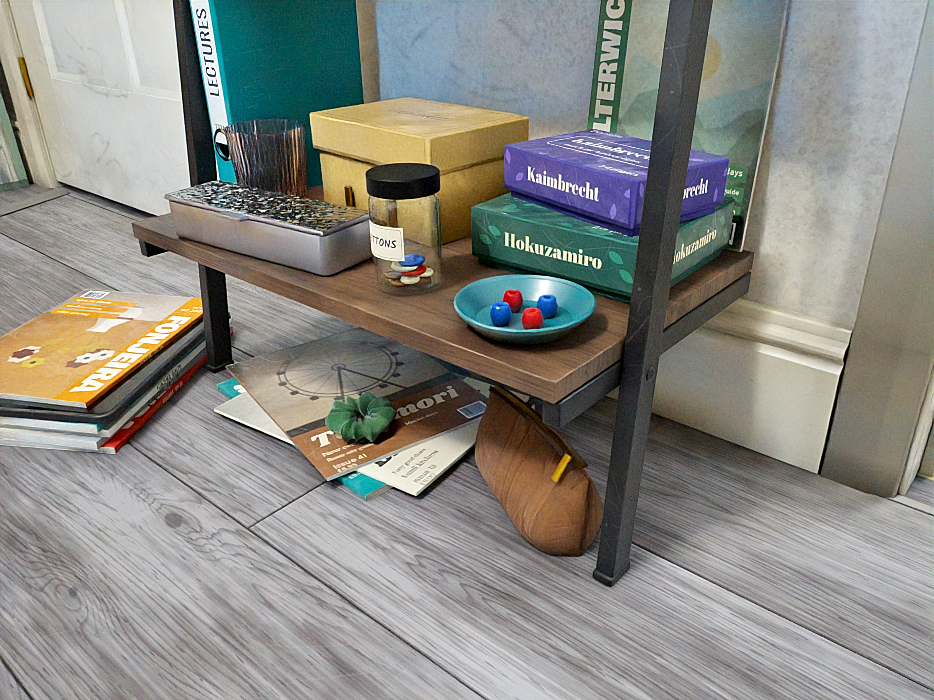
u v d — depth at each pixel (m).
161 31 1.213
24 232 1.412
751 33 0.623
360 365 0.895
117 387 0.802
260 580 0.609
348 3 0.862
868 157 0.609
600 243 0.571
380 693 0.514
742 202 0.662
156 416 0.832
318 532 0.659
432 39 0.854
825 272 0.663
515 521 0.639
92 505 0.697
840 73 0.601
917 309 0.610
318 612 0.578
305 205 0.680
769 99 0.627
